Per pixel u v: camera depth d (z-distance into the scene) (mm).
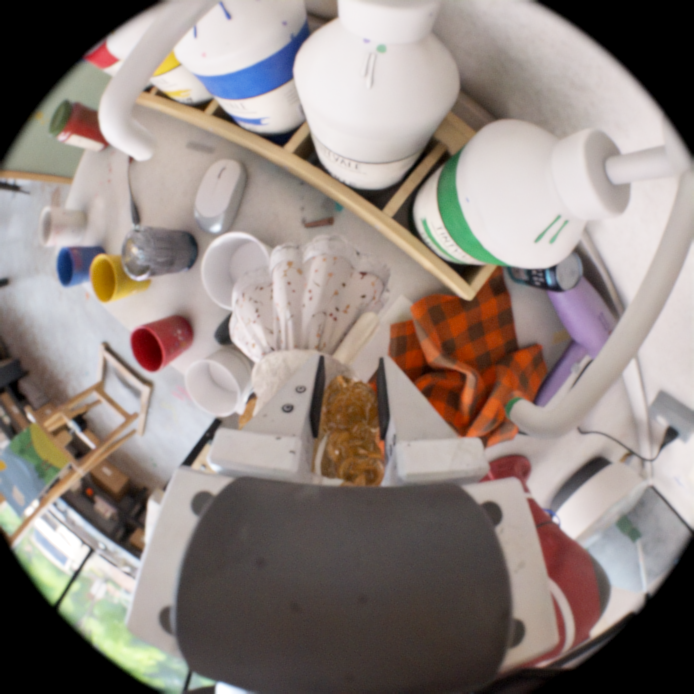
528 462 422
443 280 286
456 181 132
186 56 73
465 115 192
